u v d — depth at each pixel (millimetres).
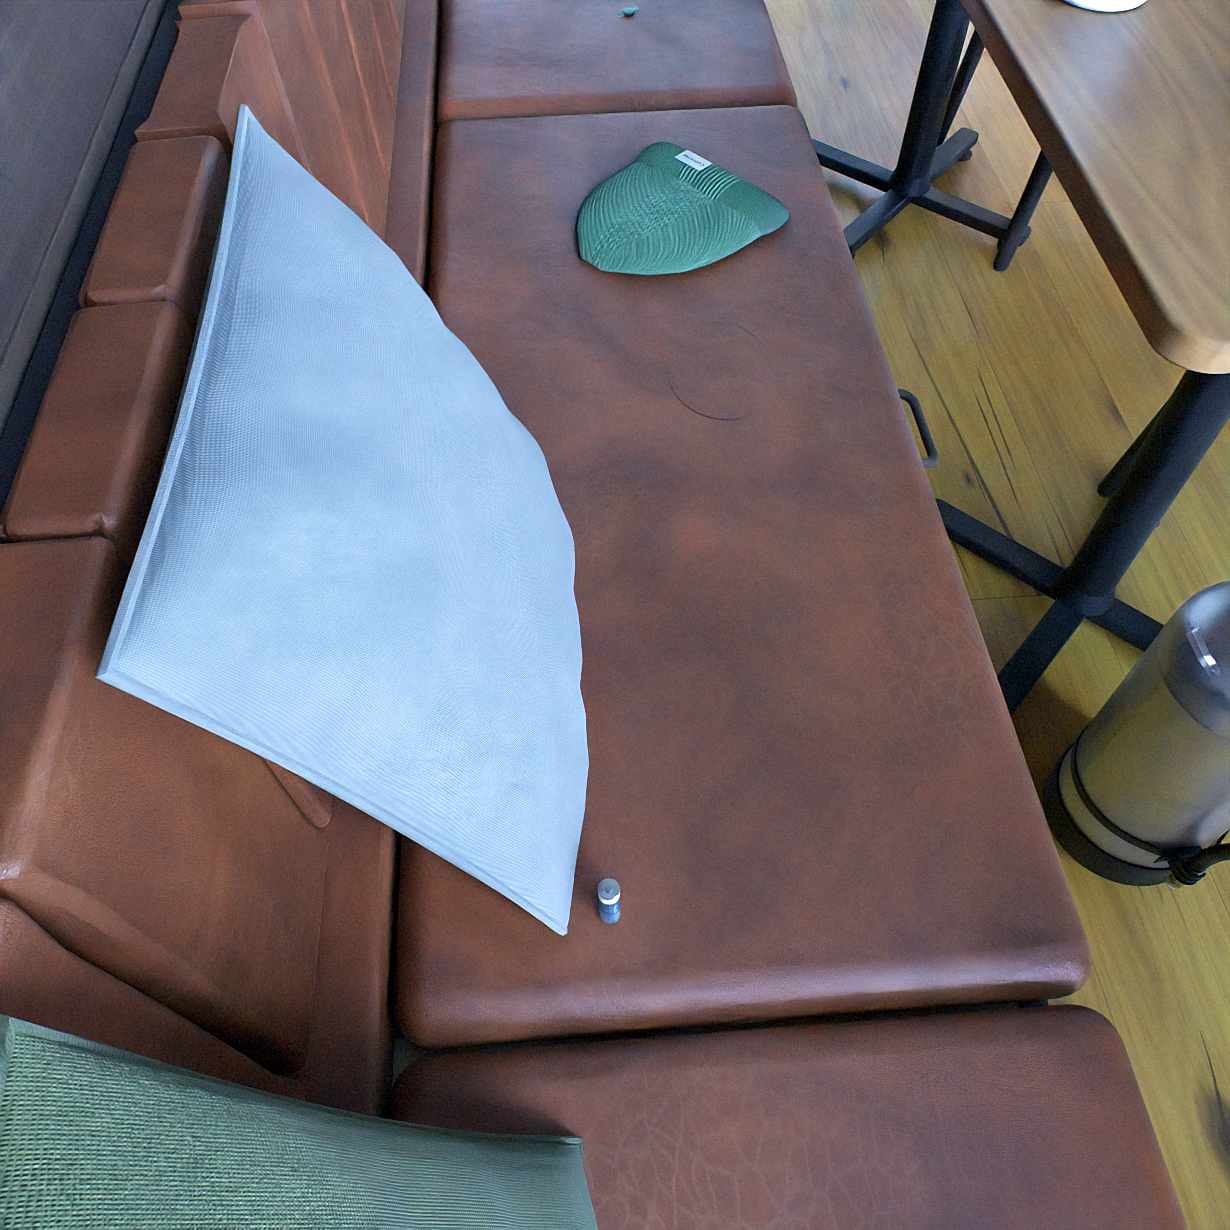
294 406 493
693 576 857
